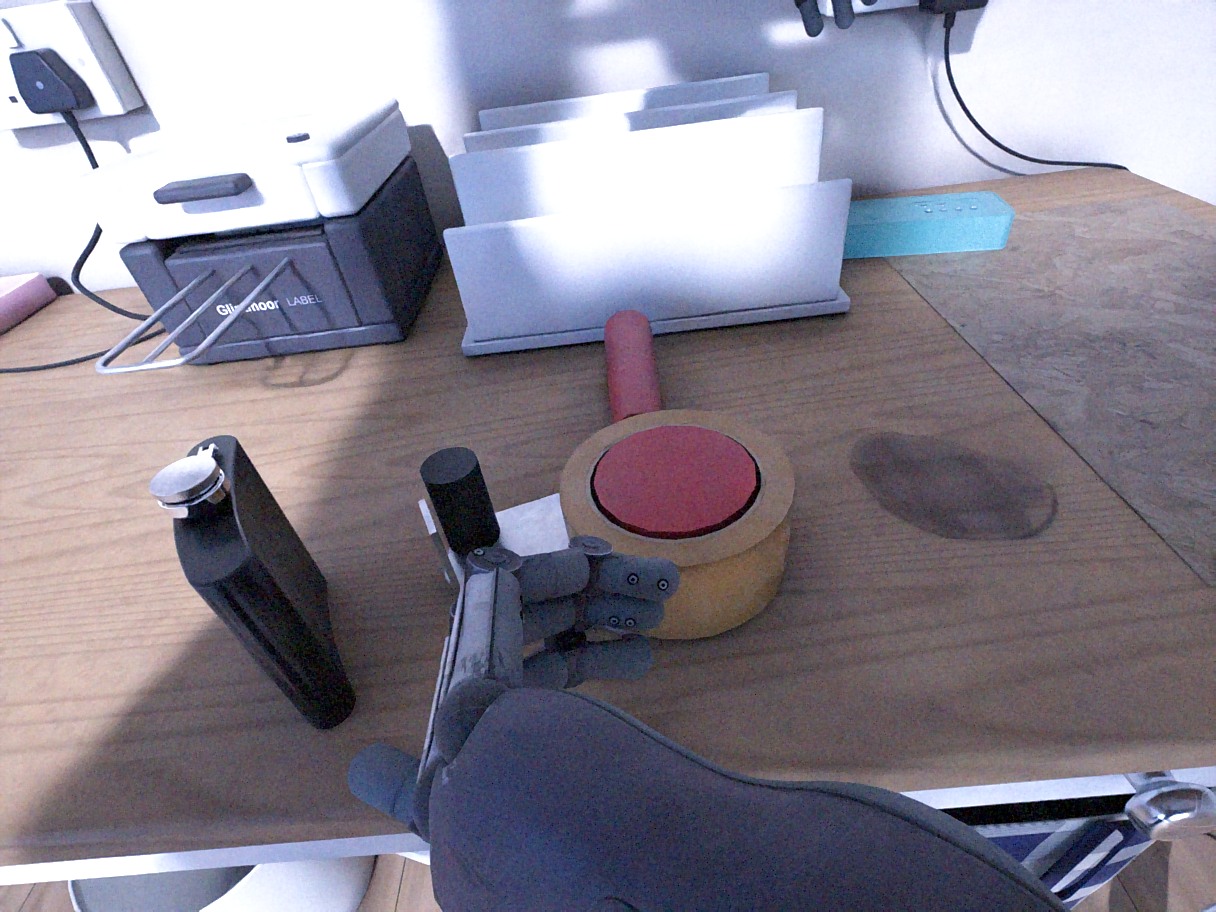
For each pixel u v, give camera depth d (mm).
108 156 636
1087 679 237
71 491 408
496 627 136
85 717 273
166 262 464
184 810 237
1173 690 230
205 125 547
